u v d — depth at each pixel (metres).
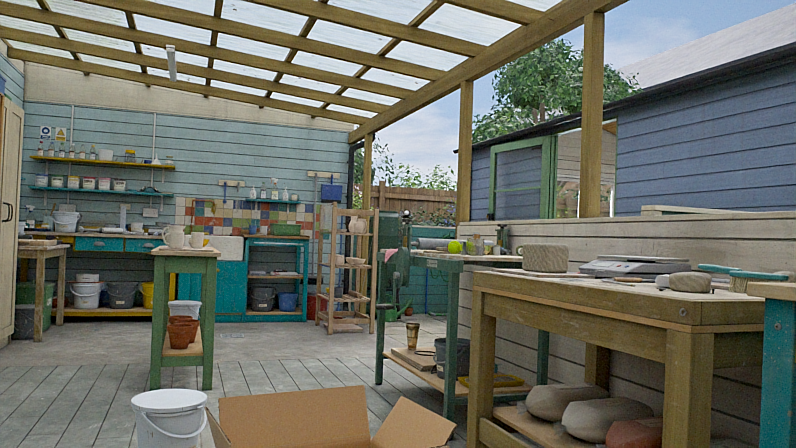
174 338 3.381
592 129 2.706
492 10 3.166
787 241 1.776
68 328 5.141
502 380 2.883
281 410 1.716
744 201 3.569
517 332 3.224
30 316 4.552
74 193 5.909
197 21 3.900
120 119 6.057
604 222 2.591
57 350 4.205
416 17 3.635
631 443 1.742
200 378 3.592
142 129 6.129
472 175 7.084
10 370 3.558
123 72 5.545
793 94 3.289
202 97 6.345
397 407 1.829
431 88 4.545
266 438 1.668
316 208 6.761
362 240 6.162
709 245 2.051
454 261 2.636
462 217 3.974
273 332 5.411
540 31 3.130
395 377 3.832
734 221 1.958
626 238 2.451
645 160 4.382
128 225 5.985
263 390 3.379
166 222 6.010
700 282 1.544
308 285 6.728
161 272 3.245
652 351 1.457
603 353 2.494
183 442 2.187
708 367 1.347
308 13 3.489
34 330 4.456
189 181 6.290
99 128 5.989
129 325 5.453
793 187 3.273
